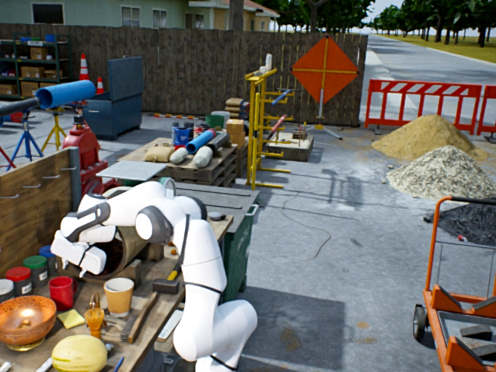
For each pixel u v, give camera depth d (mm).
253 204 3433
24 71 10796
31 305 1726
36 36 11152
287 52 9934
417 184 6117
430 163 6263
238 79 10388
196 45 10337
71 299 1839
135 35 10592
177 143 5899
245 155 6709
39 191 2146
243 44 10099
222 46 10213
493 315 2990
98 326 1627
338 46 9671
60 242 1804
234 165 6094
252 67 10186
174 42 10431
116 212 1504
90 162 3441
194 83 10578
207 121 8004
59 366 1434
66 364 1427
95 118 8256
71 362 1426
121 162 2720
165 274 2113
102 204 1521
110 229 1677
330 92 9235
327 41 9005
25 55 10904
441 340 2753
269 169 6839
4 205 1931
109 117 8189
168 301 1908
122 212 1495
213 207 3267
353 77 9068
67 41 11006
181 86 10666
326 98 9280
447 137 7862
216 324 1306
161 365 2272
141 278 2074
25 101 6314
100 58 10931
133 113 8974
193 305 1314
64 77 10991
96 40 10835
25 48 11301
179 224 1354
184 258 1329
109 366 1537
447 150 6310
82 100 7585
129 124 8857
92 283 2021
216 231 2572
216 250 1340
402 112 9490
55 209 2282
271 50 9999
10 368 1514
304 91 10071
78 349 1438
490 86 8994
